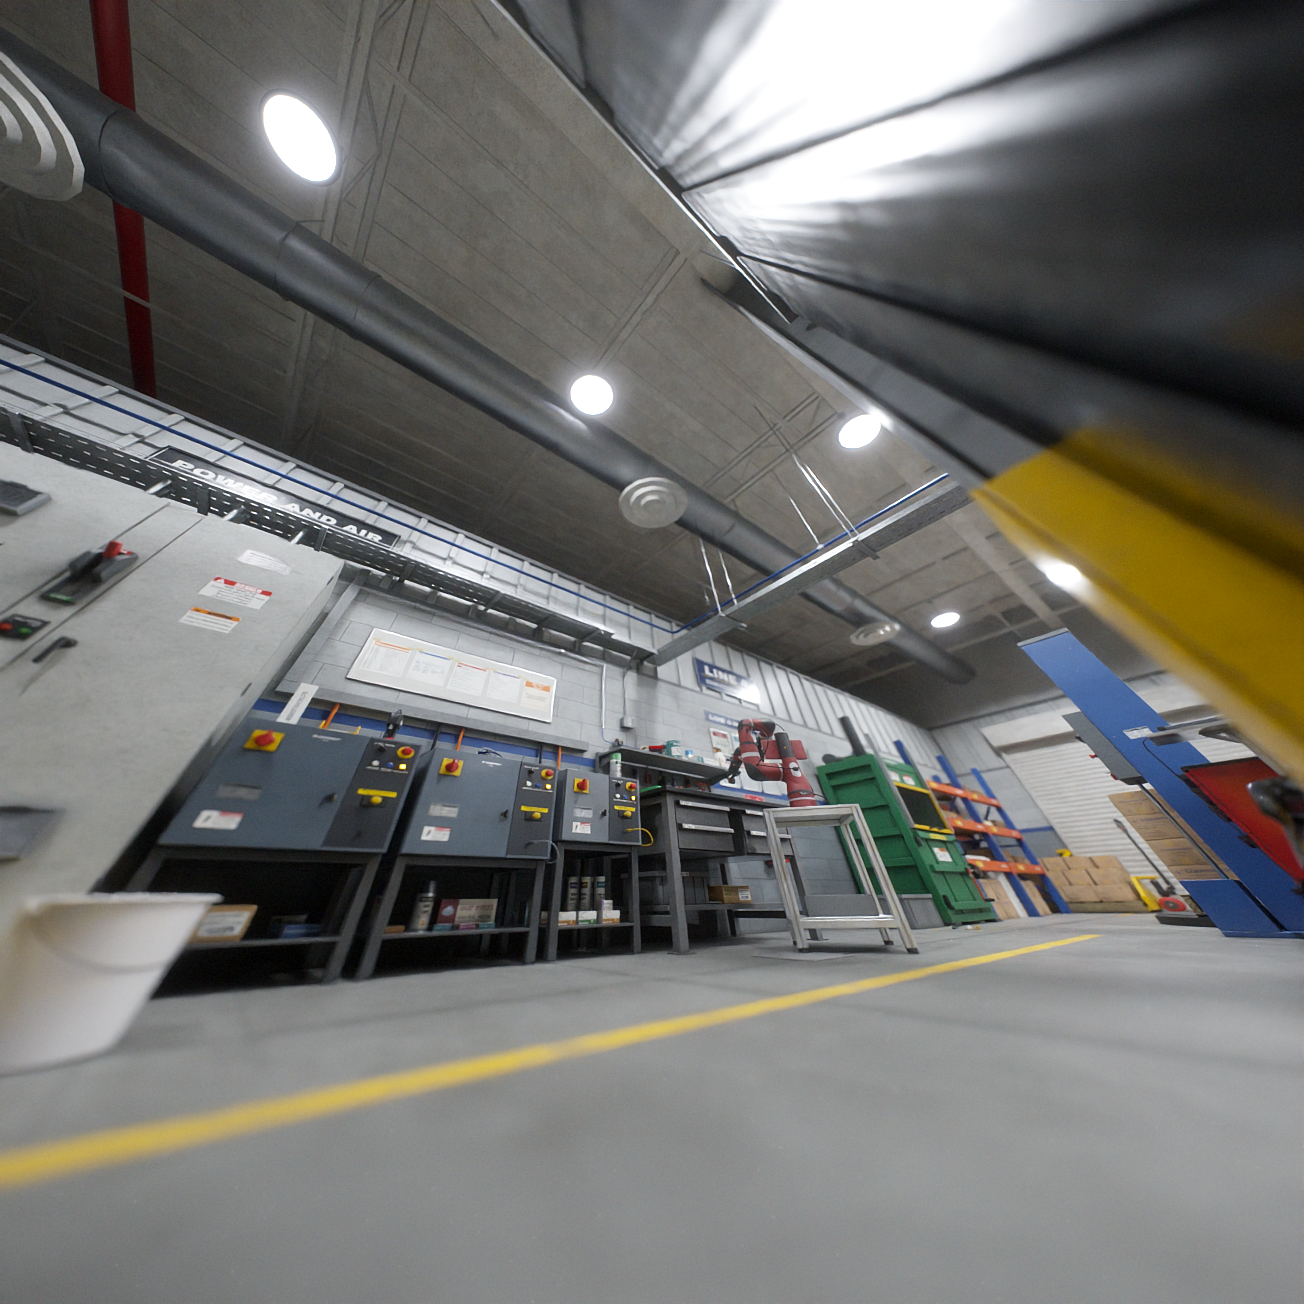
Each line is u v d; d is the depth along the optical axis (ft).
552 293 12.375
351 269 9.049
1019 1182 1.107
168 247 11.378
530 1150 1.294
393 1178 1.173
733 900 8.182
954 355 2.333
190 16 8.447
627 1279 0.844
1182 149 0.717
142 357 11.998
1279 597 1.671
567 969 4.866
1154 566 1.990
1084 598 2.592
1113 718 9.312
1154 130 0.731
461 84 9.201
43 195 7.228
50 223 10.866
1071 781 20.819
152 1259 0.916
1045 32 0.860
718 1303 0.790
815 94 1.635
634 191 9.022
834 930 10.064
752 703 15.913
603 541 20.889
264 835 4.466
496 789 6.228
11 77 6.227
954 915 10.871
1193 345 1.185
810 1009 2.887
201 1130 1.447
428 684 8.504
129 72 8.003
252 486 8.931
